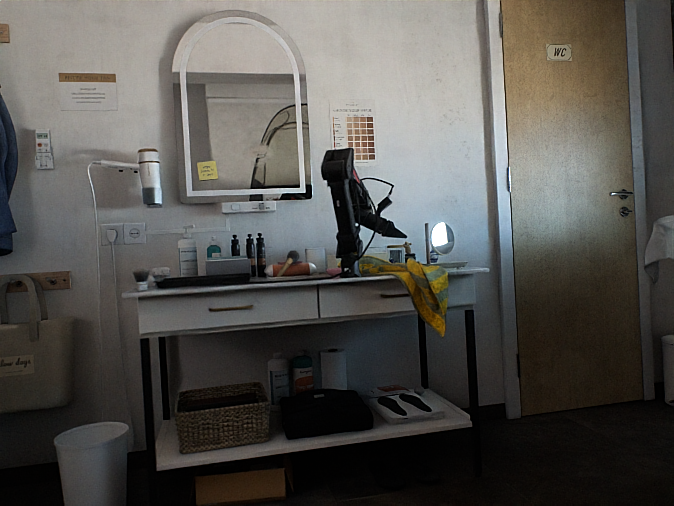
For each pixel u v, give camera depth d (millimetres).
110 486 1665
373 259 2038
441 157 2436
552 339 2522
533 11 2501
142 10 2149
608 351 2590
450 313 2446
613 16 2598
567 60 2538
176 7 2178
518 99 2483
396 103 2388
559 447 2120
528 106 2495
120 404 2130
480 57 2480
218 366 2215
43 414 2068
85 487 1628
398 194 2390
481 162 2480
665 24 2707
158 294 1572
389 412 1980
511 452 2097
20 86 2051
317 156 2308
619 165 2605
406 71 2399
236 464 1914
